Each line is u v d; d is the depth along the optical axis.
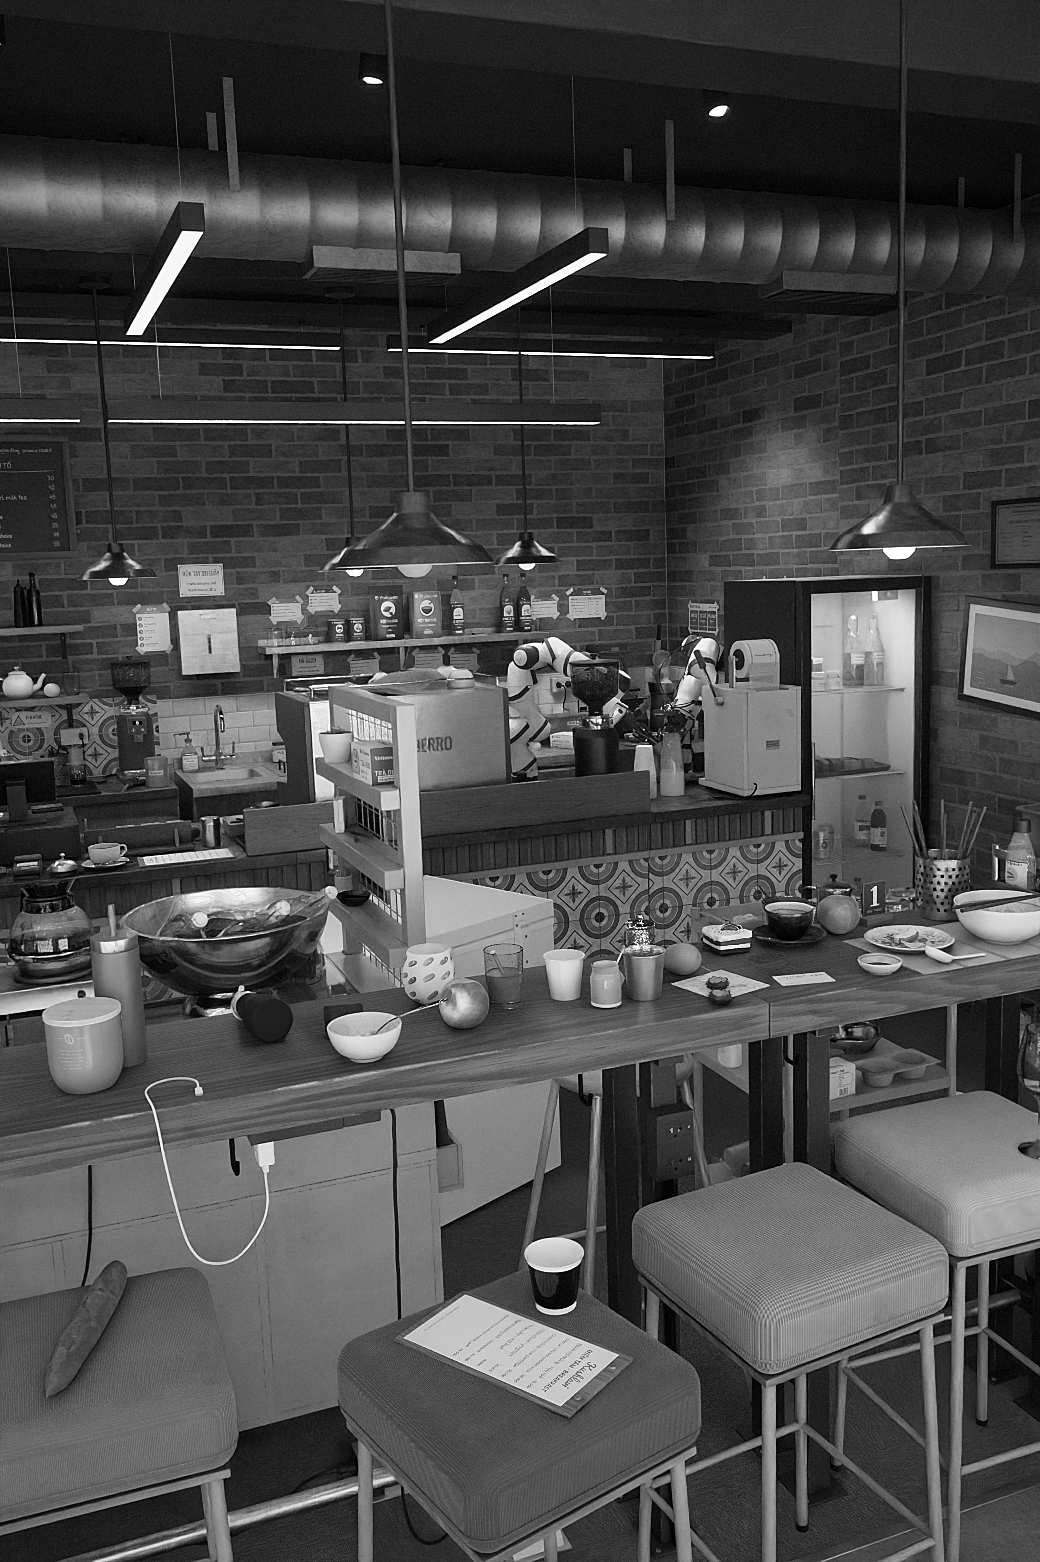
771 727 4.945
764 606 5.236
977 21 2.697
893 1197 2.384
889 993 2.389
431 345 5.458
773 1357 1.932
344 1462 2.685
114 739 6.326
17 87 3.235
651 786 5.058
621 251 3.681
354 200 3.372
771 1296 1.947
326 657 6.654
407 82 3.295
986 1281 2.718
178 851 4.402
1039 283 4.239
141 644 6.316
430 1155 2.744
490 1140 3.797
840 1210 2.180
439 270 3.531
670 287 4.845
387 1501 2.625
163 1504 2.640
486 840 4.554
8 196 3.092
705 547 6.858
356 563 2.071
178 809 5.910
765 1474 1.982
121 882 4.125
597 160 3.989
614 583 7.174
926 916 2.784
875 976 2.420
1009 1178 2.280
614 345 5.750
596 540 7.104
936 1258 2.066
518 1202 3.838
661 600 7.292
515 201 3.528
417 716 4.510
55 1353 1.808
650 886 4.882
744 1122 4.326
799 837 5.081
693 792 5.163
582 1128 4.326
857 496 5.632
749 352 6.309
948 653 5.184
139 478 6.217
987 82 2.752
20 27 2.887
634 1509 2.578
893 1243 2.073
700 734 6.849
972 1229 2.234
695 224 3.722
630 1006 2.305
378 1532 2.541
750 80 2.690
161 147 3.252
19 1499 1.692
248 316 5.146
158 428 6.218
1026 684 4.776
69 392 6.060
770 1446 1.975
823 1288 1.974
